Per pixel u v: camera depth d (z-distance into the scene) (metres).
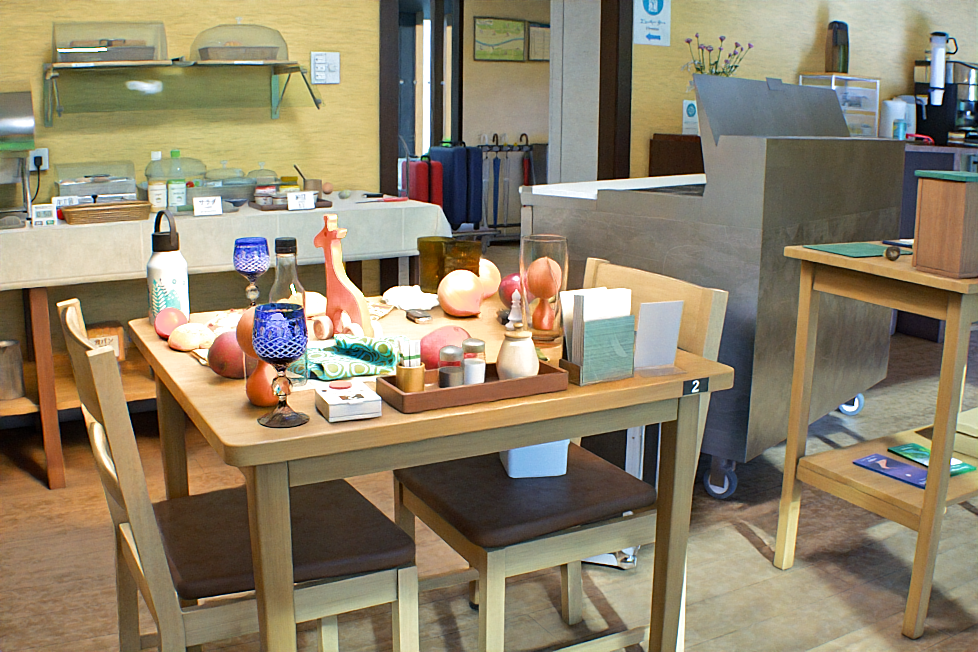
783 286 2.749
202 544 1.493
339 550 1.490
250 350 1.245
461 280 1.794
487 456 1.909
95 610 2.150
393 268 3.997
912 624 2.045
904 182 4.965
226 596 2.253
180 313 1.635
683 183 3.433
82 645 1.997
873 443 2.436
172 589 1.323
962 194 1.835
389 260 3.981
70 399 2.864
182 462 1.810
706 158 2.726
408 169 7.109
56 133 3.271
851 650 2.022
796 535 2.616
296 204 3.064
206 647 2.025
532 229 3.104
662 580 1.575
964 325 1.891
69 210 2.733
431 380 1.367
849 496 2.201
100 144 3.354
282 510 1.215
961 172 1.952
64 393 2.924
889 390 4.012
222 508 1.634
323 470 1.234
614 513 1.704
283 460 1.159
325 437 1.179
